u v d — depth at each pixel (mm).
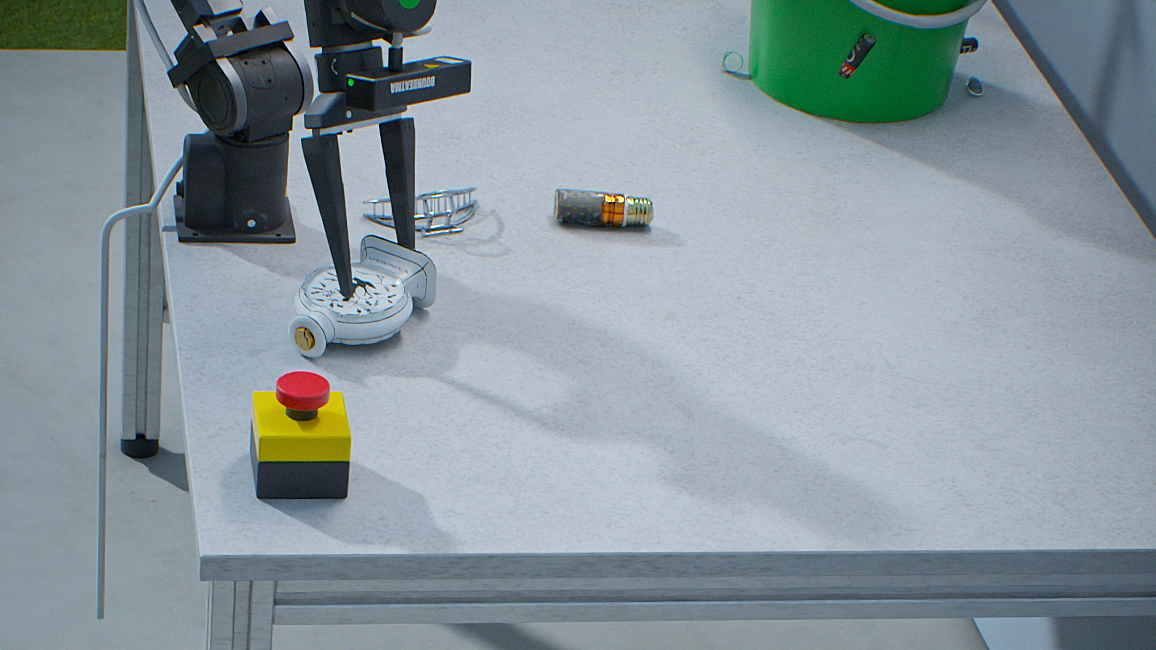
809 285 2629
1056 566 2312
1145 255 2730
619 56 2999
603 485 2327
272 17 2580
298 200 2683
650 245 2667
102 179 4297
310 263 2587
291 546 2221
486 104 2881
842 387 2485
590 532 2270
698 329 2547
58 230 4159
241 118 2538
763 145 2856
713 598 2304
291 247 2609
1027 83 3026
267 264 2579
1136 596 2355
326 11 2419
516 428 2388
